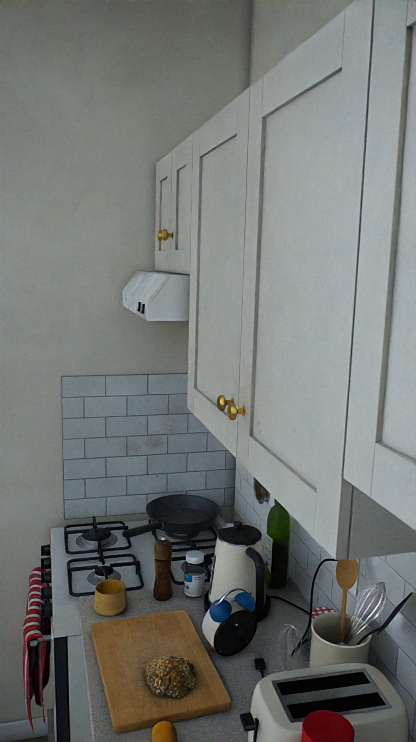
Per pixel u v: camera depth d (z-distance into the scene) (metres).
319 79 0.826
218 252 1.348
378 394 0.699
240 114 1.155
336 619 1.334
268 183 1.043
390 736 0.981
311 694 1.033
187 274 1.717
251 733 1.045
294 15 1.698
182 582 1.764
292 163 0.941
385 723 0.979
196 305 1.526
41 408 2.091
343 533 0.808
